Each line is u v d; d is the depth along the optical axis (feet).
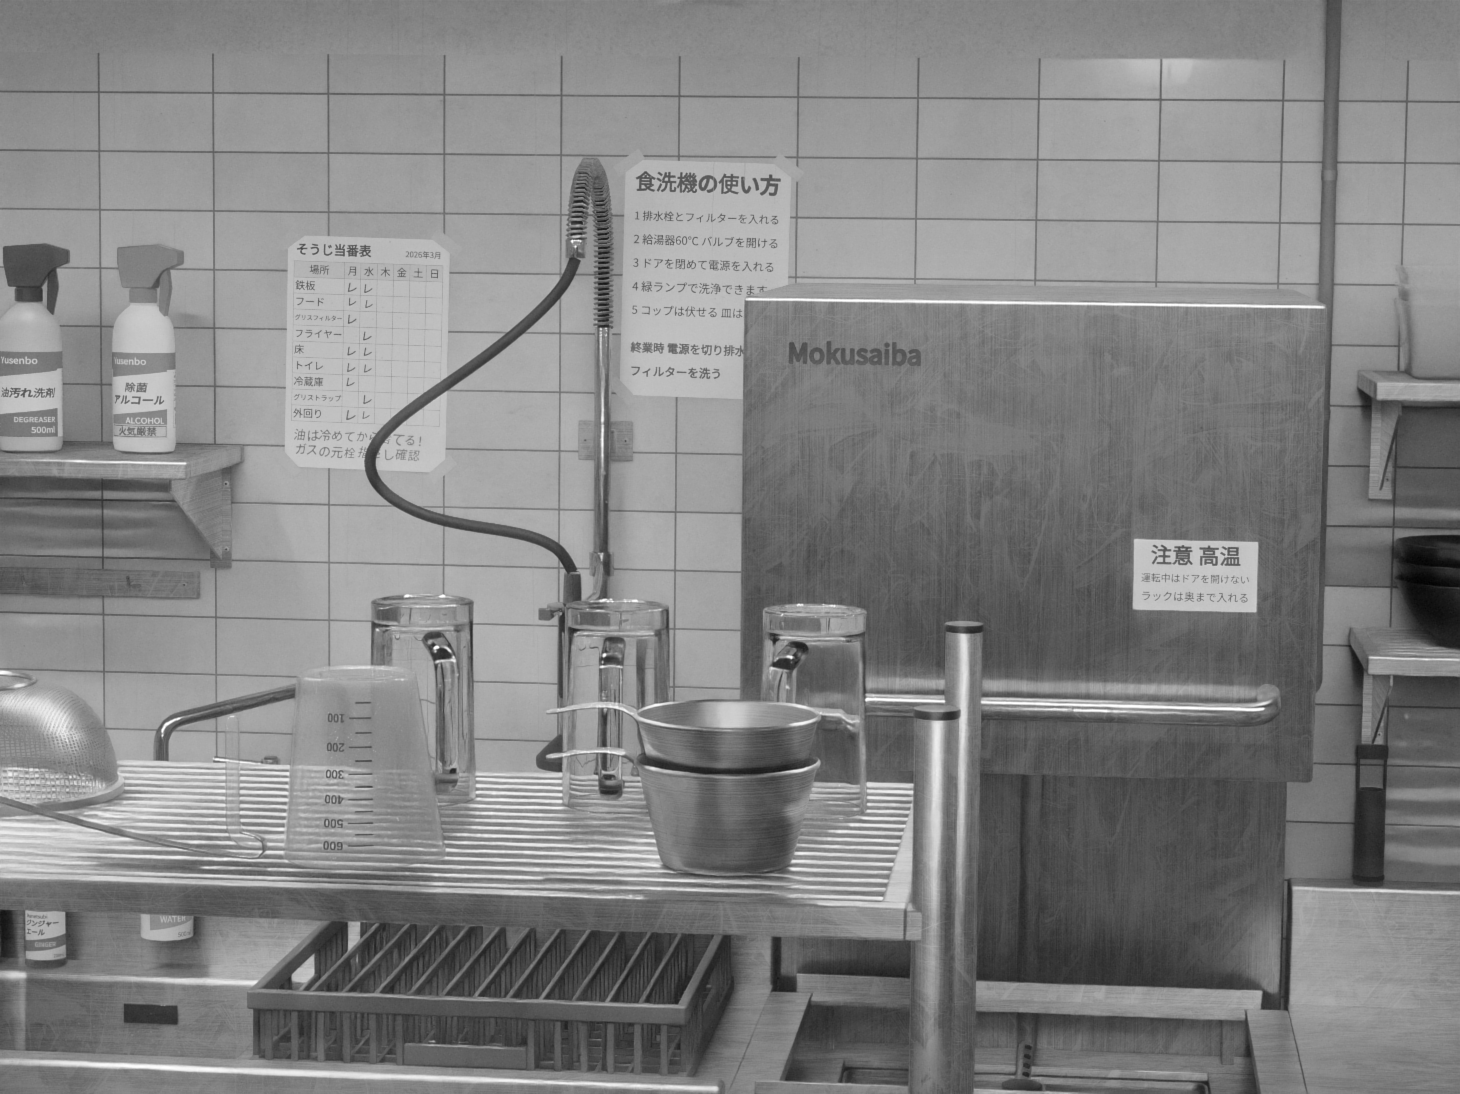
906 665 11.843
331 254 14.067
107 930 14.282
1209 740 11.750
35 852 7.451
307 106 14.021
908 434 11.759
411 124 13.980
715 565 14.026
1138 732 11.775
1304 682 11.692
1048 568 11.752
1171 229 13.673
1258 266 13.648
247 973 14.092
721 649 14.060
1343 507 13.709
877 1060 13.727
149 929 14.028
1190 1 13.571
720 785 7.167
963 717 8.316
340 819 7.274
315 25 13.982
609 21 13.843
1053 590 11.758
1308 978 13.726
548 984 13.466
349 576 14.207
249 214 14.096
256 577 14.253
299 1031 13.003
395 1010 12.353
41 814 7.370
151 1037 14.038
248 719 14.321
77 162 14.156
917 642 11.830
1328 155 13.509
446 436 14.098
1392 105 13.523
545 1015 12.291
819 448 11.799
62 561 14.342
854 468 11.792
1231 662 11.713
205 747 14.355
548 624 14.132
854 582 11.834
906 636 11.833
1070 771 11.816
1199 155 13.630
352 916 7.088
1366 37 13.507
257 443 14.193
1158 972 13.842
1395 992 13.691
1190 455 11.656
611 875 7.297
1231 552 11.673
